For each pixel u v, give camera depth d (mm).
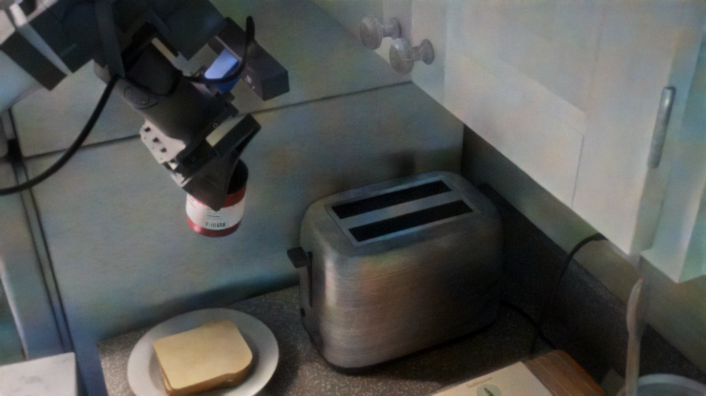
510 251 1221
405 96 1163
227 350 1050
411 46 659
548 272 1136
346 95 1124
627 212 486
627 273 1007
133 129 1011
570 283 1092
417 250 984
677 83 435
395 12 718
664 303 955
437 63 667
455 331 1081
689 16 414
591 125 499
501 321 1141
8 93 669
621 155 479
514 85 570
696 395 821
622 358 1022
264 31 1020
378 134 1176
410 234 997
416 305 1024
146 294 1143
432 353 1086
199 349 1052
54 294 1094
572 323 1109
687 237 470
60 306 1108
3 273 1036
